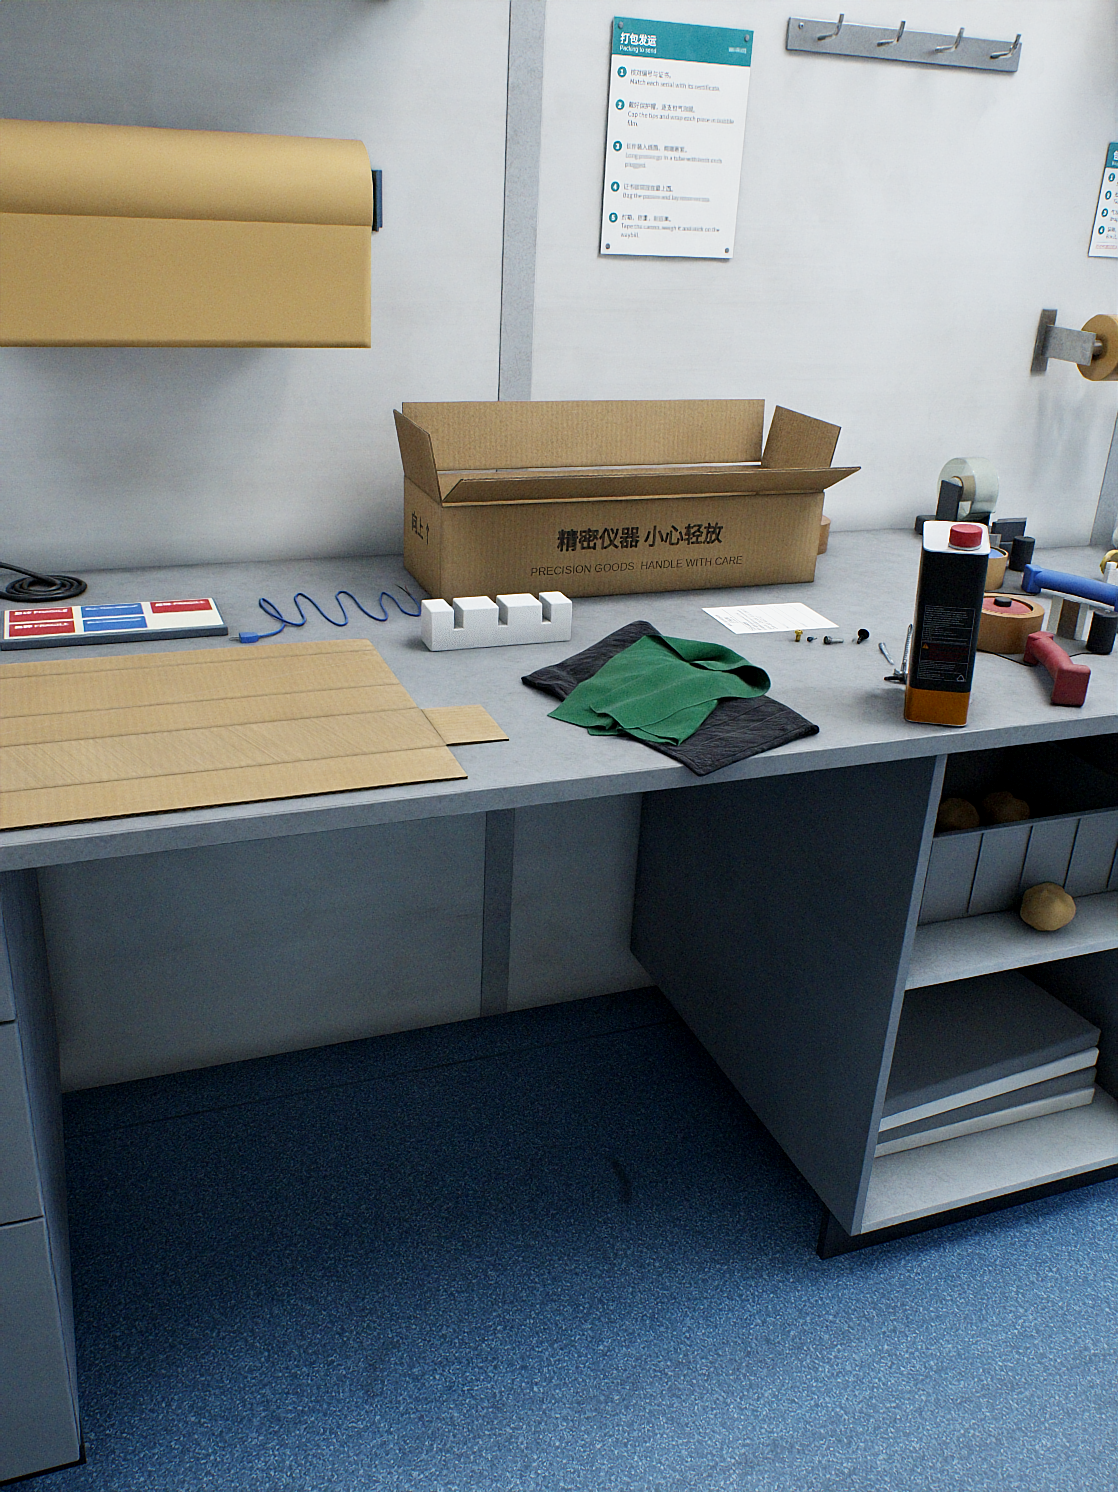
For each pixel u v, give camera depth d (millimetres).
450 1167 1955
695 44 1780
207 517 1796
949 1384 1642
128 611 1567
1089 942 1723
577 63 1739
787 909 1812
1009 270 2103
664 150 1821
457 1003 2277
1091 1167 1883
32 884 1731
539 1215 1874
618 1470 1509
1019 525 2039
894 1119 1827
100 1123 2004
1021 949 1698
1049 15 1956
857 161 1936
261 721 1307
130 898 1976
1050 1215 1926
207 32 1570
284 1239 1807
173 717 1304
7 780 1155
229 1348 1636
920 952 1679
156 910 1999
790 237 1945
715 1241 1845
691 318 1938
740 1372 1643
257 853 2024
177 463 1754
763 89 1843
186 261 1518
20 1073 1181
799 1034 1816
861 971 1651
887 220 1991
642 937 2303
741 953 1955
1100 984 2021
